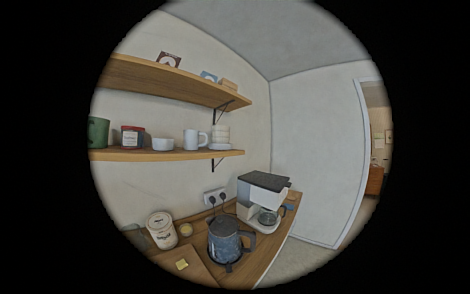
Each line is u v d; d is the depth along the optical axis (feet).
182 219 1.153
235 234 0.694
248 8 0.897
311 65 2.359
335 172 1.983
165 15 0.645
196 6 0.723
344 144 1.862
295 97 3.187
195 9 0.789
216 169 1.904
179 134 1.371
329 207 1.828
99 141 0.269
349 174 1.605
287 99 3.443
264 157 3.464
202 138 1.699
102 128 0.297
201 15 0.979
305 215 2.379
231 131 2.257
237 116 2.421
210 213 1.614
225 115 2.126
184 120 1.437
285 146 3.465
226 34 1.660
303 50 1.837
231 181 2.204
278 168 3.593
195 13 0.890
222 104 1.645
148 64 0.454
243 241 0.949
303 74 2.842
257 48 2.172
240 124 2.500
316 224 1.943
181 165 1.367
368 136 1.222
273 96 3.925
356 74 1.297
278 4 0.699
